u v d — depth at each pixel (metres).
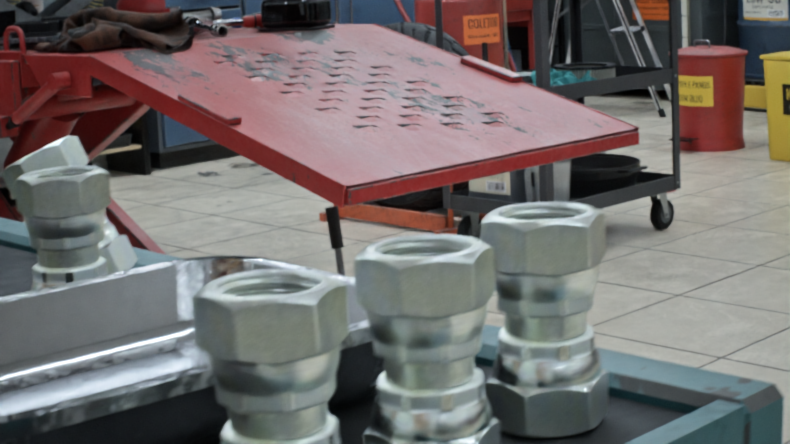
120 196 5.634
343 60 2.656
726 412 0.333
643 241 4.333
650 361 0.378
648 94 8.338
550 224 0.327
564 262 0.329
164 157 6.311
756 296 3.605
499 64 5.405
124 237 0.505
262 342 0.268
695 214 4.708
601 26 8.201
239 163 6.342
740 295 3.625
